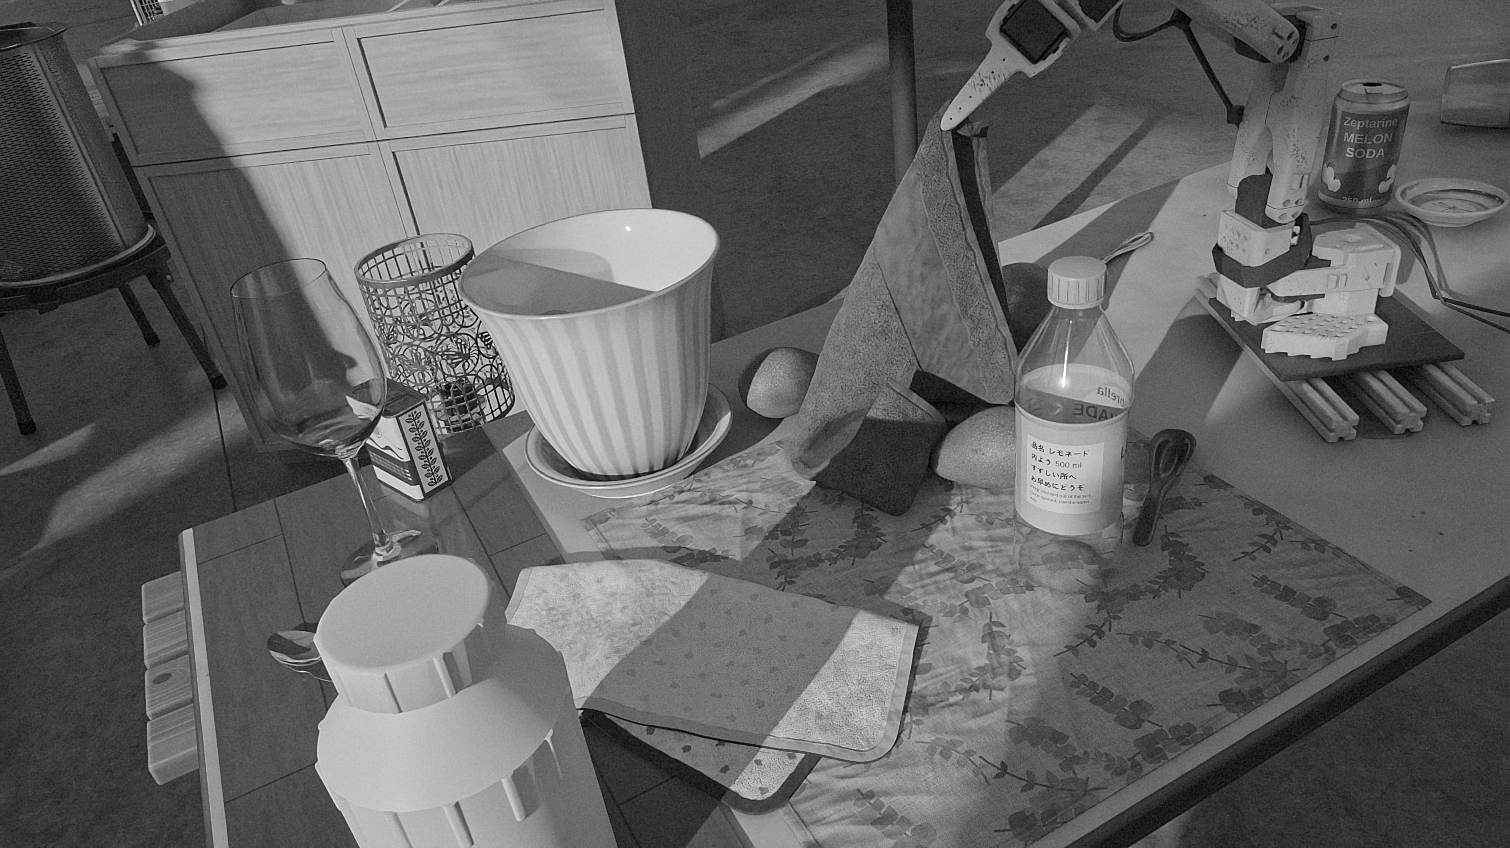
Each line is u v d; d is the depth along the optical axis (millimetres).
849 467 747
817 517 763
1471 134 1221
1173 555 685
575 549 767
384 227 1914
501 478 853
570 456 800
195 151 1848
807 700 613
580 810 466
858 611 661
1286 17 724
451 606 421
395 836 418
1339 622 621
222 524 845
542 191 1864
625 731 609
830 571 712
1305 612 630
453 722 417
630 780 583
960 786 556
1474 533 671
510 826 430
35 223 2310
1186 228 1100
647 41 1890
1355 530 686
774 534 753
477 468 869
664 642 657
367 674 396
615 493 795
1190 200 1159
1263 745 565
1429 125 1260
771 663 641
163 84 1794
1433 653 668
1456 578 640
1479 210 1034
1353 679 589
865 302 755
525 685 439
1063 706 593
